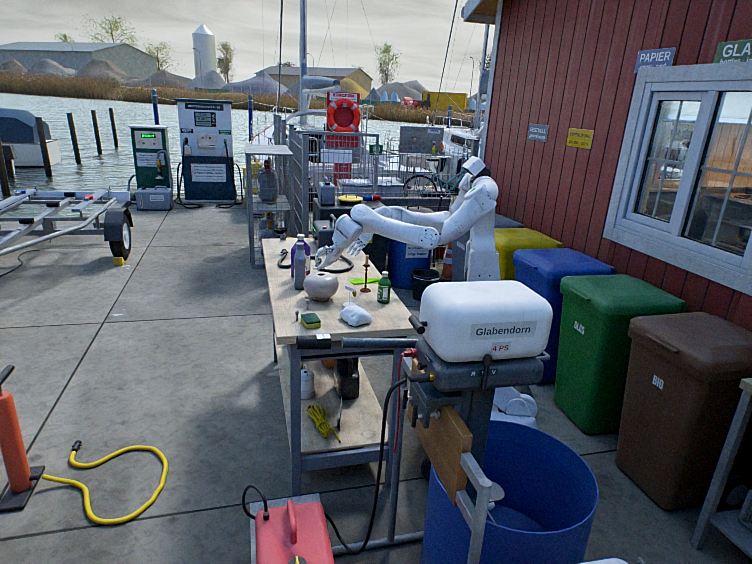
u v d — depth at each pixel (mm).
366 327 2157
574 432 3033
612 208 3466
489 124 5143
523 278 3484
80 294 4626
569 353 3057
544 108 4203
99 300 4520
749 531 2143
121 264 5412
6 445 2254
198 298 4676
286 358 3198
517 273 3555
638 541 2289
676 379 2272
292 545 1588
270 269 2803
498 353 1414
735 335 2311
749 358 2144
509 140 4772
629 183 3315
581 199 3791
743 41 2530
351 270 2858
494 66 4982
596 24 3559
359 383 2801
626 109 3314
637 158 3263
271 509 1722
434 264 5744
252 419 2990
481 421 1606
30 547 2100
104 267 5338
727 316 2677
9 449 2264
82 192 6131
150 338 3888
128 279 5047
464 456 1359
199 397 3176
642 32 3160
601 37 3515
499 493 1752
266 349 3815
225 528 2238
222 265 5593
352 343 1559
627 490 2593
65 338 3819
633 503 2509
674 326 2373
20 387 3183
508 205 4837
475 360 1426
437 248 6252
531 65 4365
